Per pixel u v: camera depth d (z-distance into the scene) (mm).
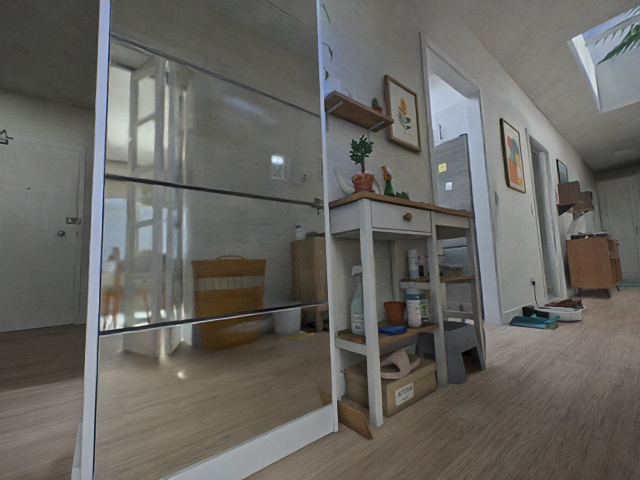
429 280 1294
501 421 920
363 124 1397
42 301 3022
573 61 2956
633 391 1086
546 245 4187
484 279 2394
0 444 905
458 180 2677
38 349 2108
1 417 1083
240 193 783
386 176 1388
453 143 2726
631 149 5347
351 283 1267
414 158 1710
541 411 970
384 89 1583
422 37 1902
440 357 1206
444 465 731
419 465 734
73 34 2382
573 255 3751
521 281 2706
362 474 711
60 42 2458
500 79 2923
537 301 2911
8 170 2960
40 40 2429
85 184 3355
